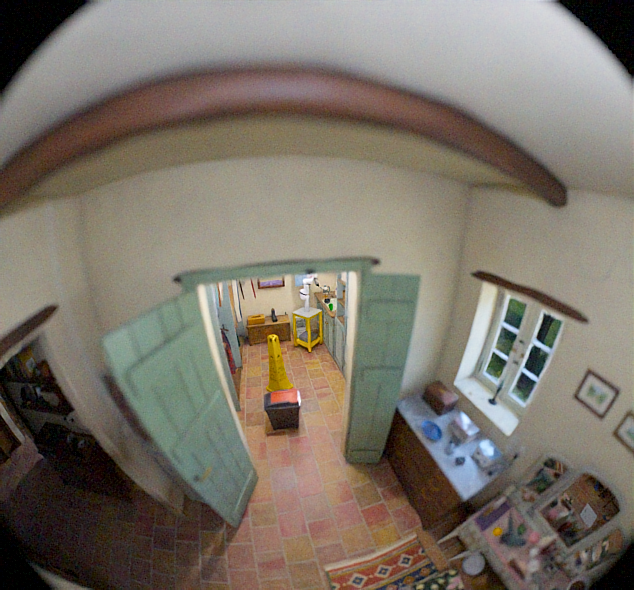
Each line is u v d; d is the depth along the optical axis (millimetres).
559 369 814
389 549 1167
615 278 453
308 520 1492
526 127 337
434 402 1679
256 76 272
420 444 1476
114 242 900
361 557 1129
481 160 524
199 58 206
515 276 1112
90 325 902
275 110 345
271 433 2473
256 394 3112
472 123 405
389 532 1329
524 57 105
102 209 803
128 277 999
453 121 393
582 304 670
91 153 259
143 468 1071
